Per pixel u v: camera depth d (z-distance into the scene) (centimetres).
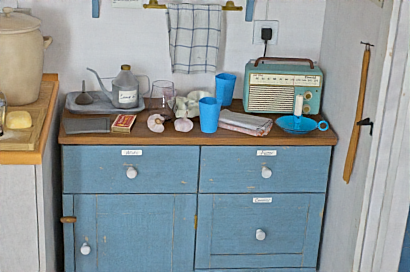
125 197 226.5
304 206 234.5
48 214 212.3
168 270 239.6
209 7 235.7
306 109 238.2
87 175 222.1
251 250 239.9
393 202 202.1
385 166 197.3
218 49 239.8
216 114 221.5
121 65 237.5
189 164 224.2
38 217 199.3
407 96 188.5
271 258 241.1
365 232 205.6
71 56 243.5
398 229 205.9
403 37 183.2
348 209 220.2
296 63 252.7
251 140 222.7
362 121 192.3
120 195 226.0
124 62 246.3
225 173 226.8
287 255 241.3
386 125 192.5
